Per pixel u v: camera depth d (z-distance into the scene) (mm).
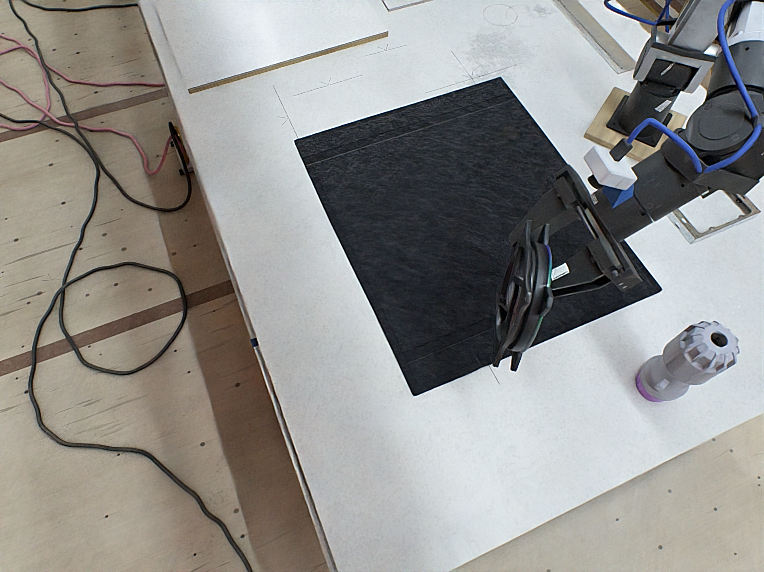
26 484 1384
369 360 750
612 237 529
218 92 995
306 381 735
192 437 1444
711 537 1341
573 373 744
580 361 752
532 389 733
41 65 2103
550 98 996
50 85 2069
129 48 2173
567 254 831
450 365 743
